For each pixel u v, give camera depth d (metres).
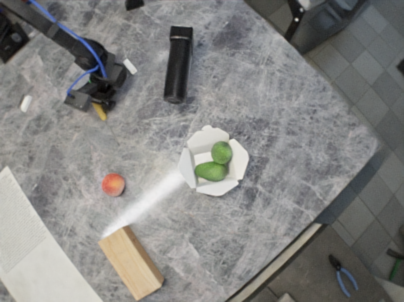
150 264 0.836
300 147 0.932
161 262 0.883
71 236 0.893
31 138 0.939
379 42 1.773
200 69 0.970
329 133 0.939
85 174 0.922
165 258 0.885
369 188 1.633
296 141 0.935
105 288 0.870
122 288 0.871
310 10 1.024
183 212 0.905
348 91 1.718
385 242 1.585
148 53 0.979
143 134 0.939
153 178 0.920
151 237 0.894
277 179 0.918
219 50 0.980
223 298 0.866
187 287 0.872
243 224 0.899
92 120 0.946
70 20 1.003
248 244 0.890
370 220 1.606
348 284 0.846
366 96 1.715
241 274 0.877
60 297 0.863
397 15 1.812
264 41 0.985
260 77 0.966
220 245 0.890
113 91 0.917
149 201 0.910
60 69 0.974
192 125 0.943
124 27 0.995
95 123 0.945
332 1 1.691
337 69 1.739
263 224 0.899
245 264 0.881
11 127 0.945
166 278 0.876
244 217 0.902
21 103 0.954
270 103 0.953
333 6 1.701
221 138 0.858
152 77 0.966
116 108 0.952
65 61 0.978
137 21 0.998
